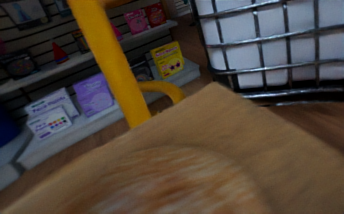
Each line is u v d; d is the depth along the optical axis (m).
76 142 1.470
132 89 0.563
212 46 1.177
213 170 0.063
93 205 0.061
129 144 0.117
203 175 0.062
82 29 0.483
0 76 1.569
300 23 1.018
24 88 1.650
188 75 1.838
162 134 0.118
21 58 1.415
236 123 0.109
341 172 0.076
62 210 0.065
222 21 1.122
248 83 1.259
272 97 1.215
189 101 0.141
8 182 1.331
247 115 0.113
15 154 1.351
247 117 0.111
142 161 0.072
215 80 1.454
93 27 0.478
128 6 1.927
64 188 0.101
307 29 1.021
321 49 1.045
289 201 0.070
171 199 0.057
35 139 1.459
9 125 1.513
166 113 0.136
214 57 1.258
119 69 0.529
